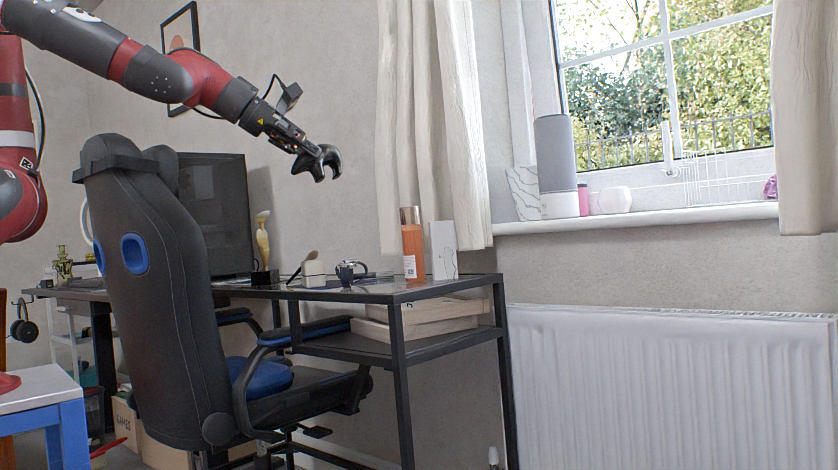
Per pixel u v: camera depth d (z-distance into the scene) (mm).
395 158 1548
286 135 1216
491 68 1634
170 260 1276
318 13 1984
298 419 1509
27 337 2508
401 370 1144
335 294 1264
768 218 1063
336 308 2026
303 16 2044
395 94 1554
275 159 2225
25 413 878
